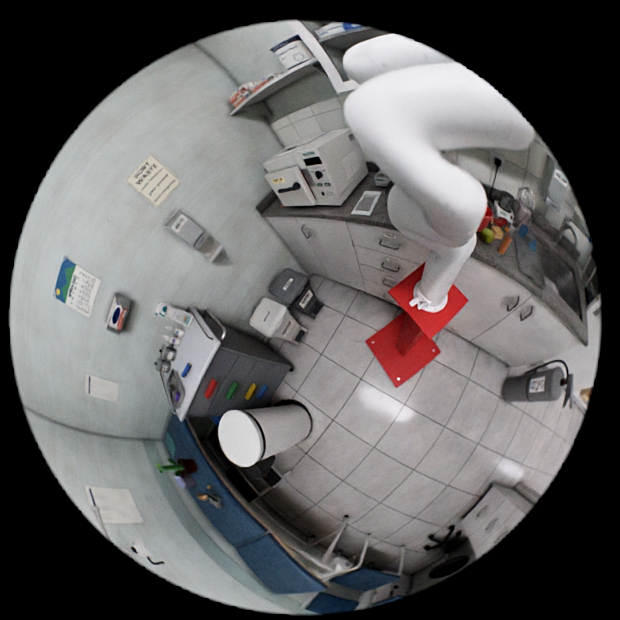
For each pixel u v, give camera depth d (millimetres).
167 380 795
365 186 739
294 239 1232
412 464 784
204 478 692
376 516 651
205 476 696
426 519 429
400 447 891
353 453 1017
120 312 563
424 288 410
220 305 1179
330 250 1098
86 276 348
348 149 564
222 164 692
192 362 770
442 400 889
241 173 816
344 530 657
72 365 305
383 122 54
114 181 266
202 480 690
